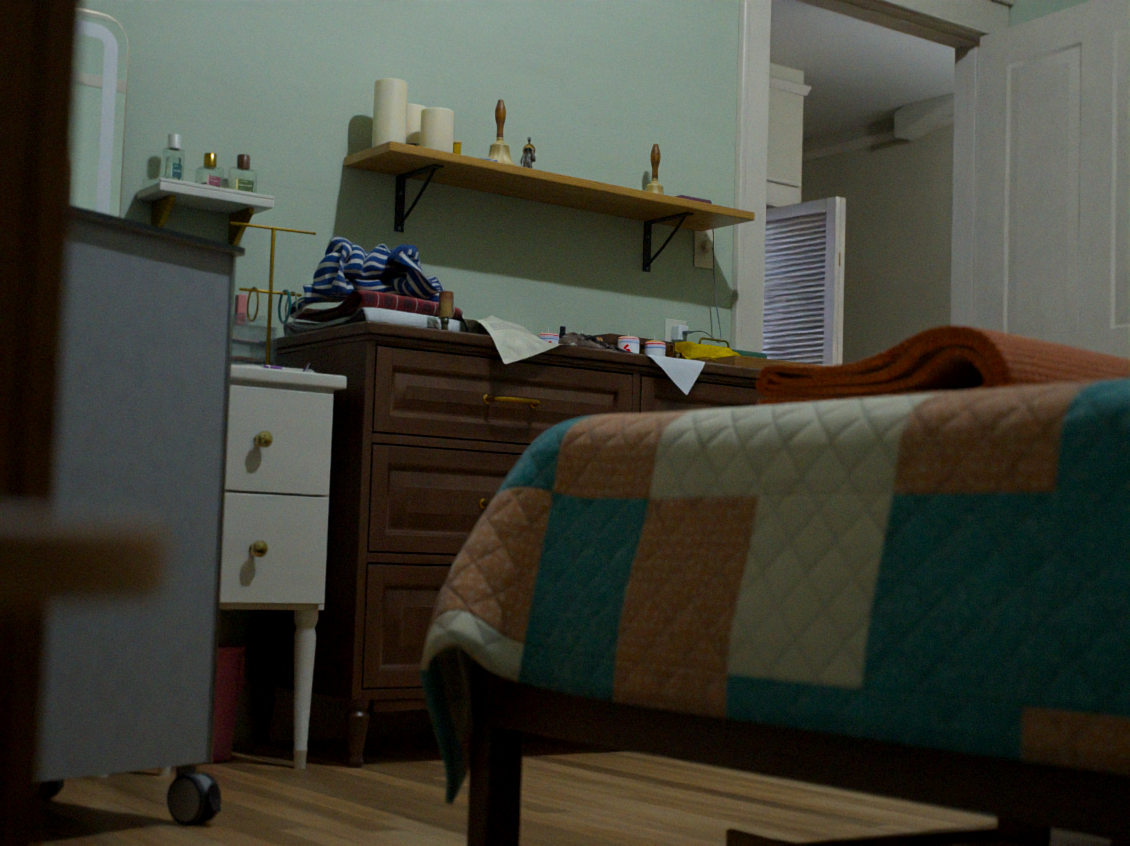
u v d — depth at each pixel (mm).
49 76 758
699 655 1792
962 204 5175
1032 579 1474
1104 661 1387
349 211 3814
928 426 1624
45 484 749
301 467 3185
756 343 4506
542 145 4138
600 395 3610
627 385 3645
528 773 3242
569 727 2001
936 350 1972
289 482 3169
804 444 1754
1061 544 1463
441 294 3403
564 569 2027
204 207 3579
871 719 1584
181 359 2512
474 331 3525
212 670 2556
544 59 4152
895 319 8487
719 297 4458
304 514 3184
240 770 3148
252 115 3682
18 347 743
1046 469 1497
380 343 3292
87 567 387
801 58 7638
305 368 3247
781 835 2601
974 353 1918
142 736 2438
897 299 8485
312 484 3197
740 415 1880
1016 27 4988
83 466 2352
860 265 8711
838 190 8880
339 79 3812
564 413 3545
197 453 2537
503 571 2073
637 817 2735
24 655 741
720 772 3356
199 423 2542
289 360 3539
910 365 1989
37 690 743
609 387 3616
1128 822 1376
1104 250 4653
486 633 2037
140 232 2446
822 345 7267
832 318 7218
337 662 3280
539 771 3277
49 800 2711
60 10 762
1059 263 4788
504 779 2151
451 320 3480
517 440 3470
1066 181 4787
